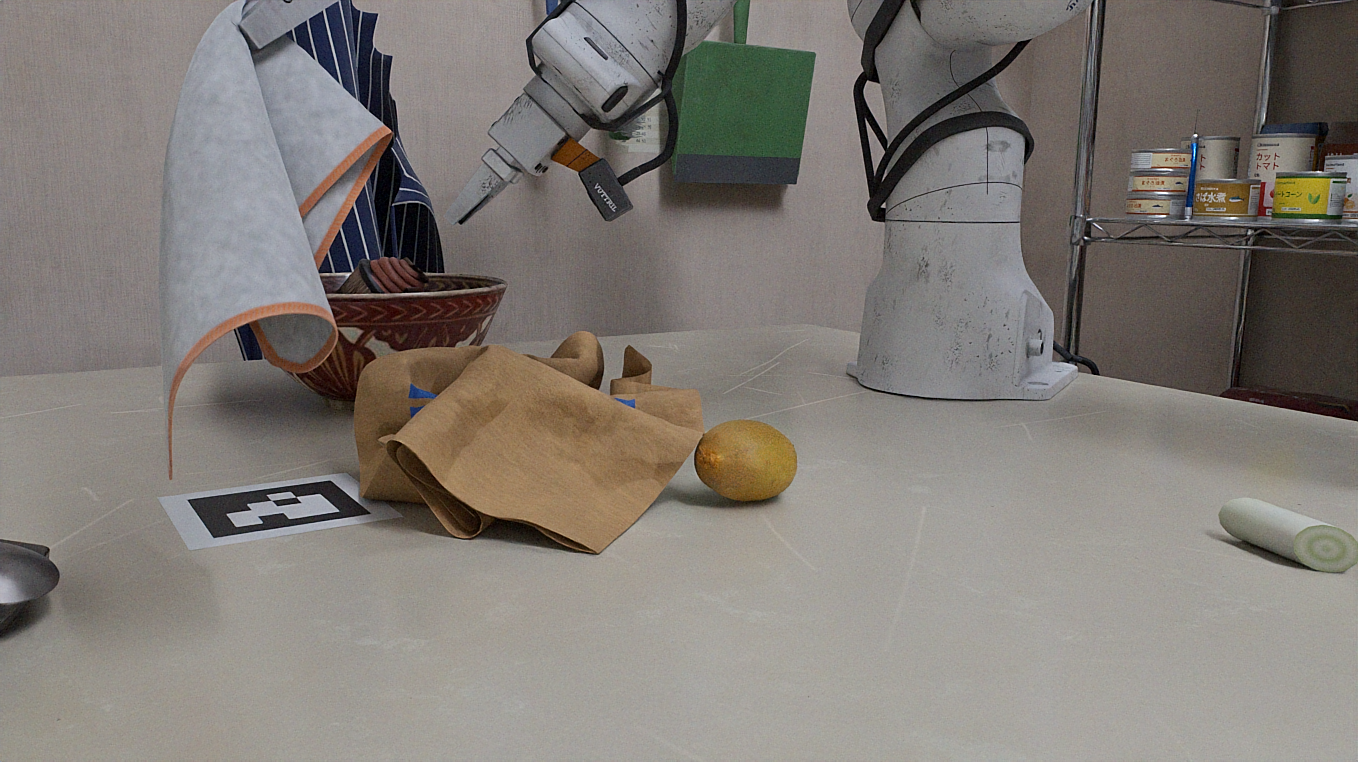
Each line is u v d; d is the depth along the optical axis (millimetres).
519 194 1525
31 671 360
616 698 347
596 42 753
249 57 351
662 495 579
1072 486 607
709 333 1244
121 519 525
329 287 882
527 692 350
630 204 794
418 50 1418
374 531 512
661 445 547
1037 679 364
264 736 320
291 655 375
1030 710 342
